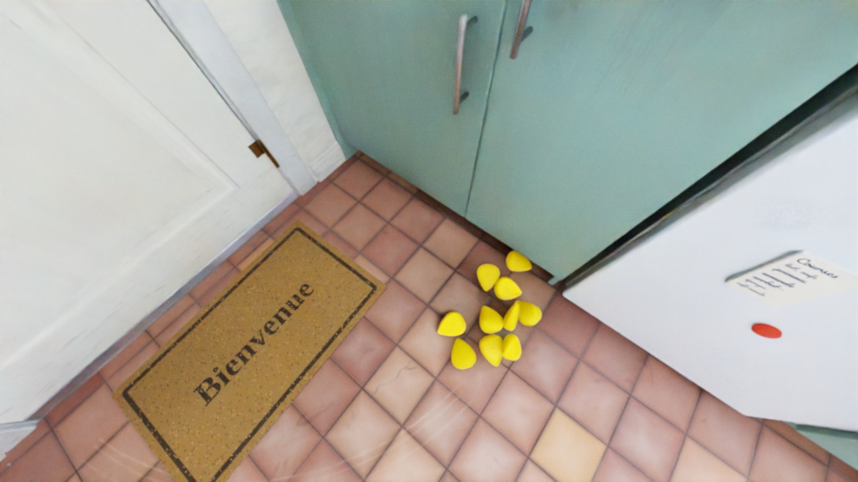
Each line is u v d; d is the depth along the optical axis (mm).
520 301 915
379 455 764
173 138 683
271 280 969
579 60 391
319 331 896
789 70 282
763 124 323
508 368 848
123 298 804
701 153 382
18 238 569
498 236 896
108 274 737
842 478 727
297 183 1055
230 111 750
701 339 628
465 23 415
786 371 544
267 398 820
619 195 510
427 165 849
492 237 1031
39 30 458
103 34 512
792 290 415
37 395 768
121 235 709
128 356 880
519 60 444
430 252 1010
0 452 761
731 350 595
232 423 795
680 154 399
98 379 854
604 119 428
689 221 444
